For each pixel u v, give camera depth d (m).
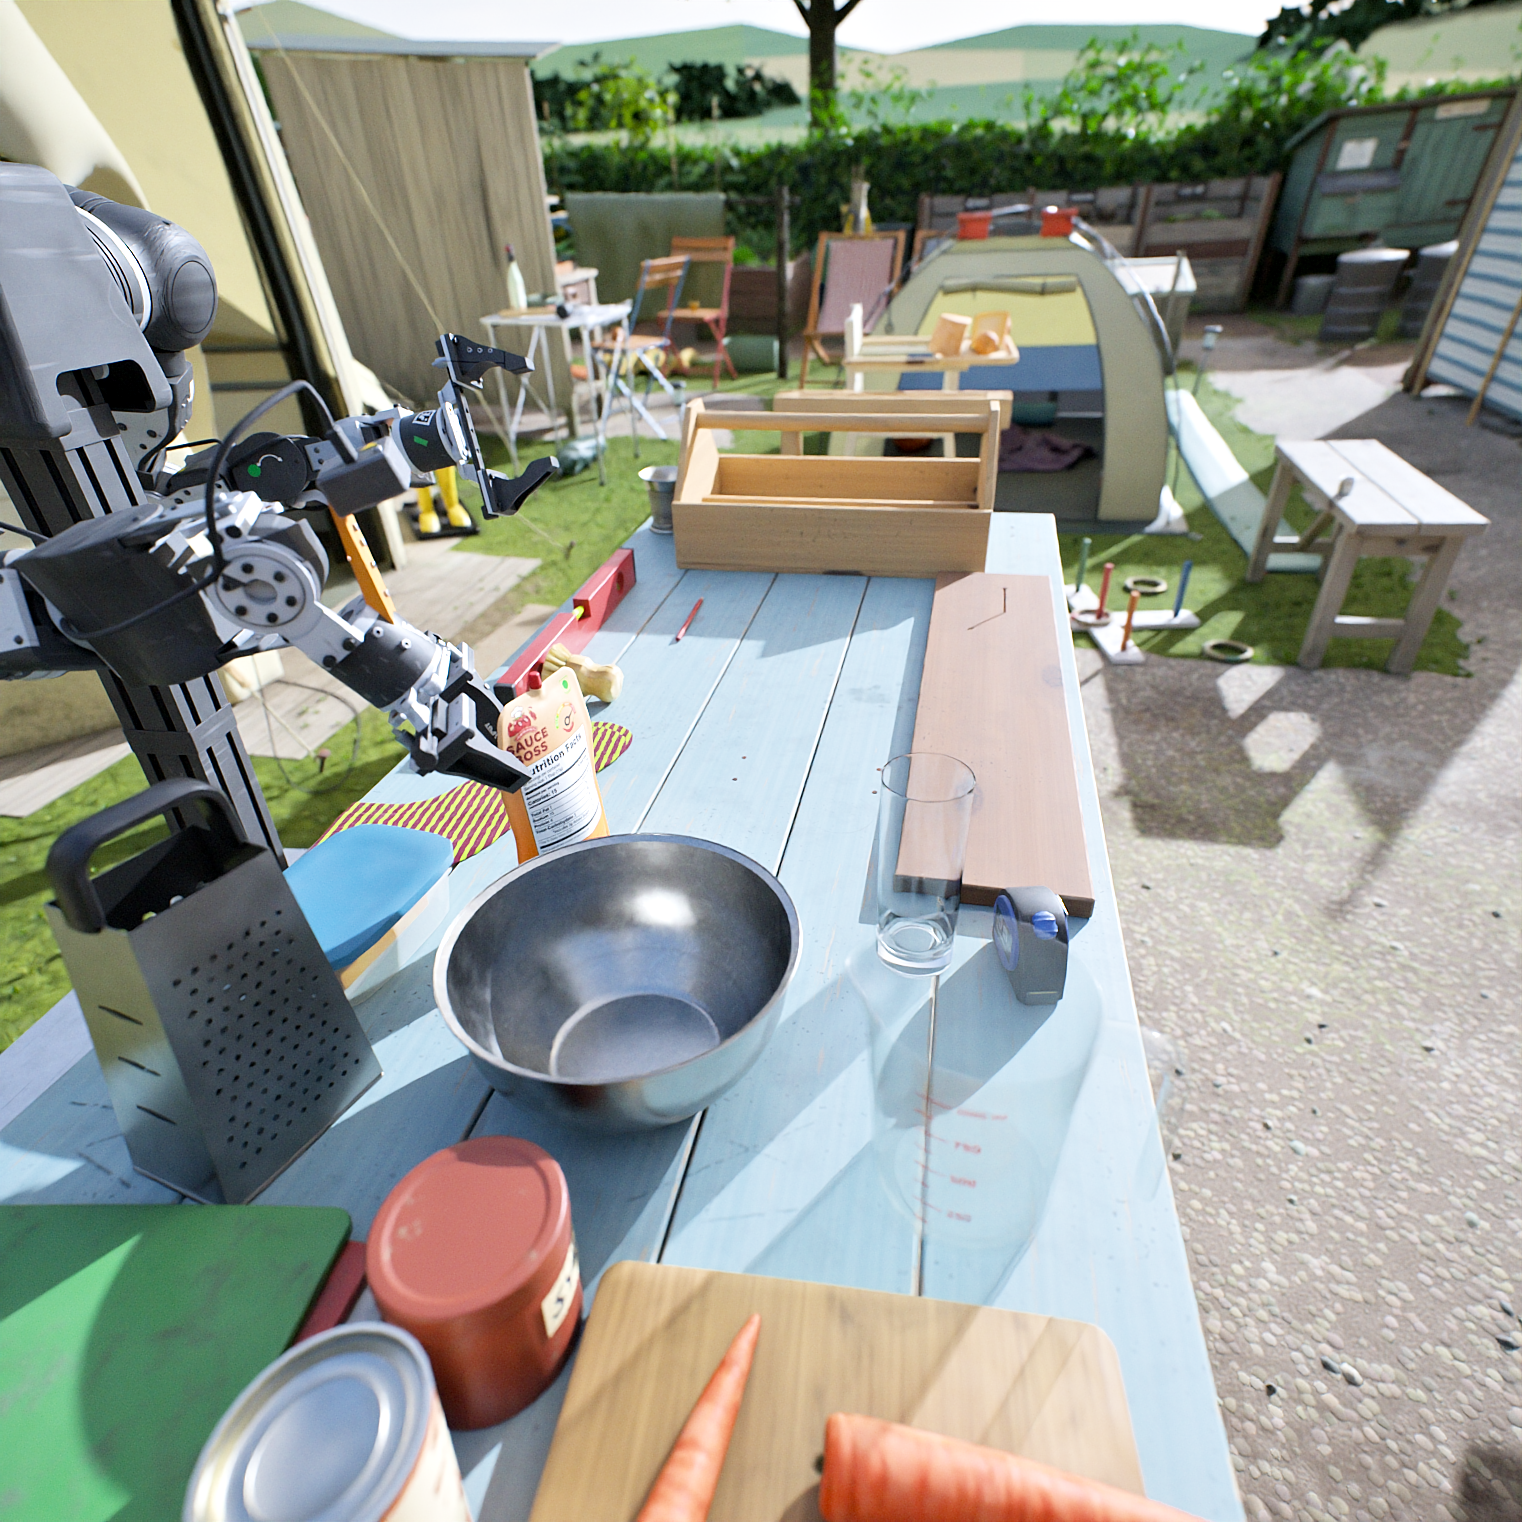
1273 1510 1.099
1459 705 2.596
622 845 0.675
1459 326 5.348
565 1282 0.461
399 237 5.100
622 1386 0.452
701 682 1.116
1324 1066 1.585
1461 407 5.378
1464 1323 1.264
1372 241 8.445
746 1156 0.574
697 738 1.003
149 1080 0.527
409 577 3.575
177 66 2.868
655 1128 0.546
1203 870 2.013
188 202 3.050
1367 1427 1.166
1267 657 2.870
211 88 2.819
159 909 0.546
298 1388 0.381
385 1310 0.422
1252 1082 1.556
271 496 0.986
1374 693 2.664
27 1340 0.482
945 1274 0.514
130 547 0.557
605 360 7.470
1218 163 9.244
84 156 2.119
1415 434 4.964
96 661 0.611
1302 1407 1.178
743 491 1.651
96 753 2.495
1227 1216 1.366
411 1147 0.586
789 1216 0.542
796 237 10.122
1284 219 8.922
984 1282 0.511
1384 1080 1.564
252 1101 0.549
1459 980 1.750
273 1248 0.509
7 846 2.169
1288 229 8.759
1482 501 4.021
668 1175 0.564
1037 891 0.676
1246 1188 1.402
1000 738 0.952
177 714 0.920
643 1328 0.472
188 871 0.555
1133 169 9.280
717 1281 0.490
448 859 0.742
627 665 1.159
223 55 2.852
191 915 0.496
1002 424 2.657
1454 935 1.848
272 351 4.137
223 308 4.361
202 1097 0.522
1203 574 3.462
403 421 0.991
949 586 1.310
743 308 8.379
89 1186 0.577
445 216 5.002
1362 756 2.389
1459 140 8.061
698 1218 0.542
